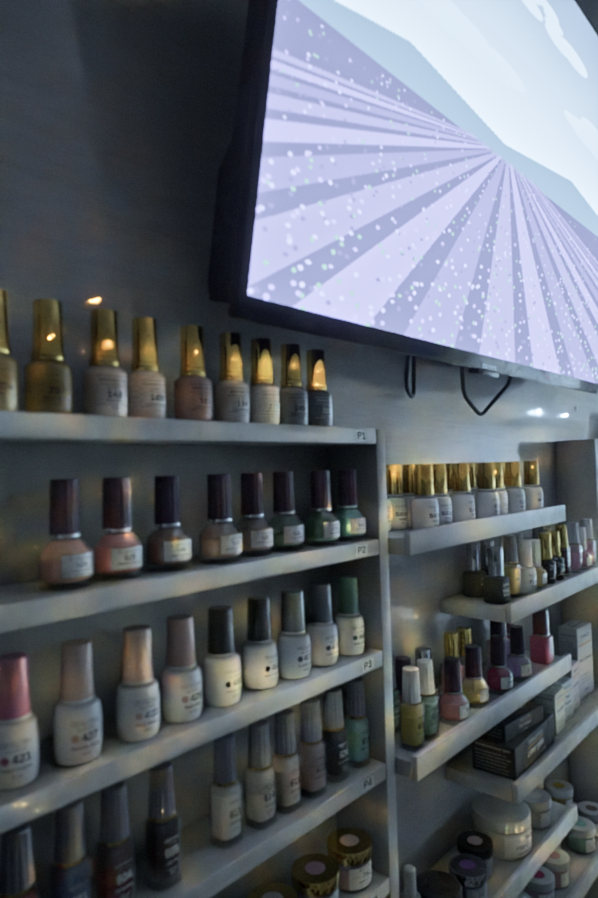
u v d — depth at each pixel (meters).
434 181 0.669
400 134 0.614
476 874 0.761
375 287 0.622
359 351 0.768
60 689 0.422
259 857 0.513
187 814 0.547
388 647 0.659
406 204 0.638
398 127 0.610
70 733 0.411
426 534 0.675
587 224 0.997
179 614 0.502
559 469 1.226
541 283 0.904
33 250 0.470
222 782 0.514
